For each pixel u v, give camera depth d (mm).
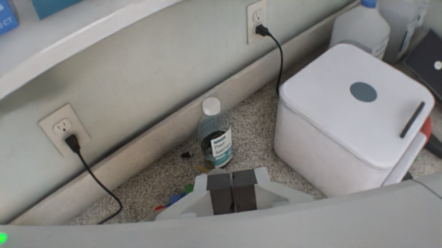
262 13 722
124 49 533
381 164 437
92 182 622
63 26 250
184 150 747
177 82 679
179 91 701
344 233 59
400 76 564
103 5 268
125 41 525
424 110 496
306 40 891
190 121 735
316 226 63
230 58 755
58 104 501
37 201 585
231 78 760
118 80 565
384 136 469
